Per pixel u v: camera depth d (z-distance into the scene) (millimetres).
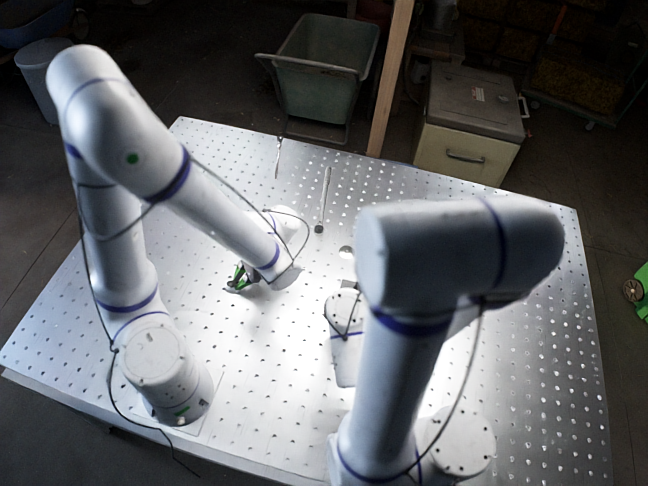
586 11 3804
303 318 1312
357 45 3460
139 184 582
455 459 804
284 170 1737
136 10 4662
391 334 511
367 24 3325
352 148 3284
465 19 4165
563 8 3774
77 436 1787
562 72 3533
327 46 3516
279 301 1343
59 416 1832
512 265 452
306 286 1388
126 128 521
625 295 2575
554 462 1075
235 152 1785
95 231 767
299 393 1159
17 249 2410
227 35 4375
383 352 539
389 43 2051
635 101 4363
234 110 3484
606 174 3412
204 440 1053
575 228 1677
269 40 4360
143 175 569
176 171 612
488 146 2581
